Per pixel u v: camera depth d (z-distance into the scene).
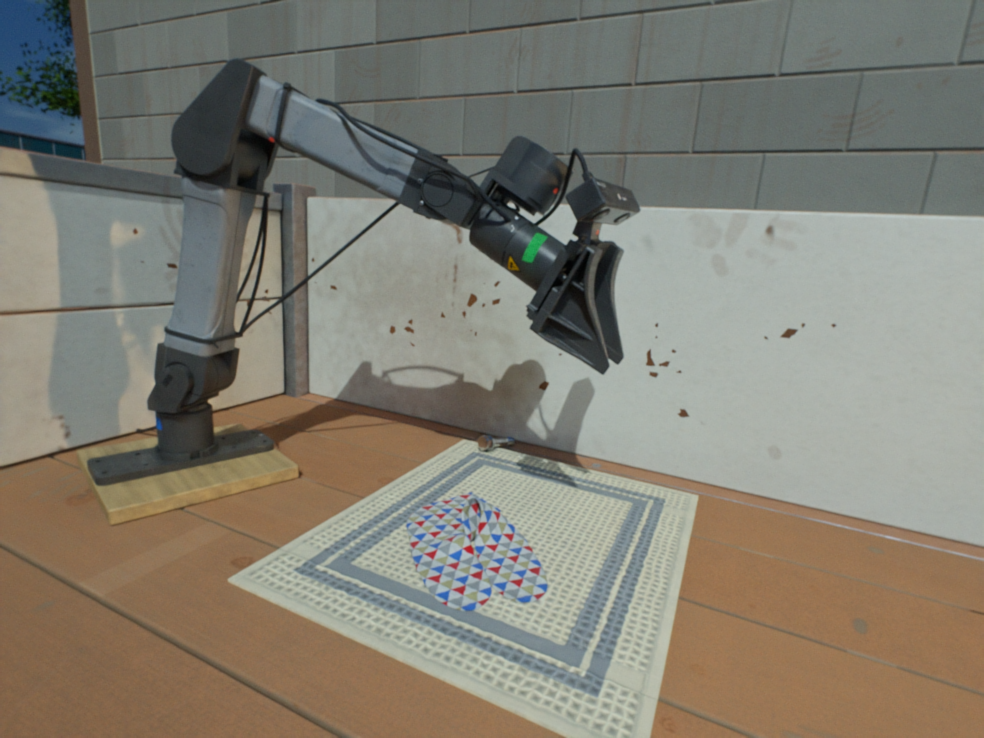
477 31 1.804
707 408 0.731
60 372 0.681
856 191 1.433
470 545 0.527
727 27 1.491
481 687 0.369
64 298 0.672
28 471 0.644
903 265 0.609
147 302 0.767
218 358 0.645
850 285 0.634
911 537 0.641
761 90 1.484
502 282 0.829
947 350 0.606
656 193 1.651
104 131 2.745
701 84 1.548
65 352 0.682
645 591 0.492
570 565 0.524
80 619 0.410
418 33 1.895
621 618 0.452
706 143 1.566
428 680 0.376
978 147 1.311
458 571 0.497
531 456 0.803
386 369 0.960
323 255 0.974
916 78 1.338
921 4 1.309
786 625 0.463
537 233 0.533
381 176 0.540
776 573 0.542
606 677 0.387
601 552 0.552
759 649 0.431
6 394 0.634
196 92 2.415
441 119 1.918
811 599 0.503
